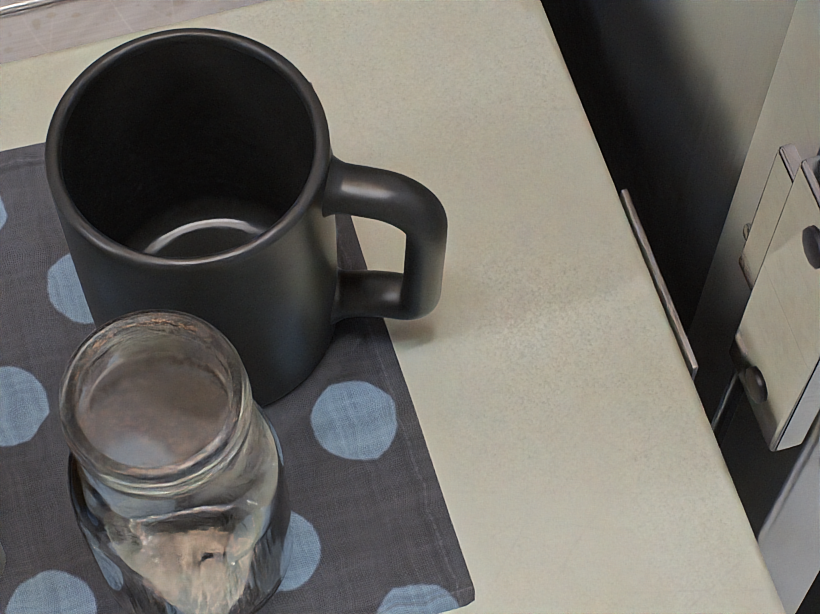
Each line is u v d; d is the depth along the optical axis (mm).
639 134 676
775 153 539
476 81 656
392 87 655
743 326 575
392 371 605
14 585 572
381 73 657
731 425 657
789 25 503
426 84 655
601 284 621
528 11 670
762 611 571
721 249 612
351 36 664
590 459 593
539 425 598
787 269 522
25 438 594
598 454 593
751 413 630
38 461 590
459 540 580
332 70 658
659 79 635
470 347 610
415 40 664
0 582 572
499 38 664
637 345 611
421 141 645
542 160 642
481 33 665
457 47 663
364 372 605
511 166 641
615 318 615
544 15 670
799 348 529
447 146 644
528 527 582
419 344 610
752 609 571
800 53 501
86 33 680
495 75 657
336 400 600
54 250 624
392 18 668
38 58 660
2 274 620
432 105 652
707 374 666
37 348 608
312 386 602
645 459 593
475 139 645
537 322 614
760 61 535
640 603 571
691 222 641
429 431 596
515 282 621
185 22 667
